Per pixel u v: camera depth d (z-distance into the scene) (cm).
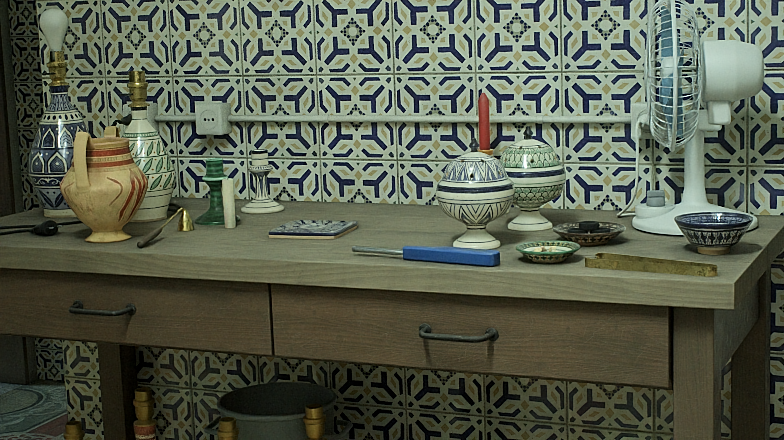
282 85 282.6
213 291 229.8
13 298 247.2
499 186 220.7
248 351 228.9
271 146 286.0
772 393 252.2
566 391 268.7
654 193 237.7
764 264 216.8
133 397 306.0
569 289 202.5
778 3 240.7
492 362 211.5
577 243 214.0
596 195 259.7
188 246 236.6
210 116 286.2
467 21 264.3
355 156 278.5
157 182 262.2
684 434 202.6
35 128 458.3
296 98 281.8
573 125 259.3
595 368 204.9
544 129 261.7
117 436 304.7
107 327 239.8
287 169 285.3
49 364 471.7
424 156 272.5
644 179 255.5
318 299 222.0
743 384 246.4
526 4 259.0
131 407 305.4
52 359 470.8
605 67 255.0
